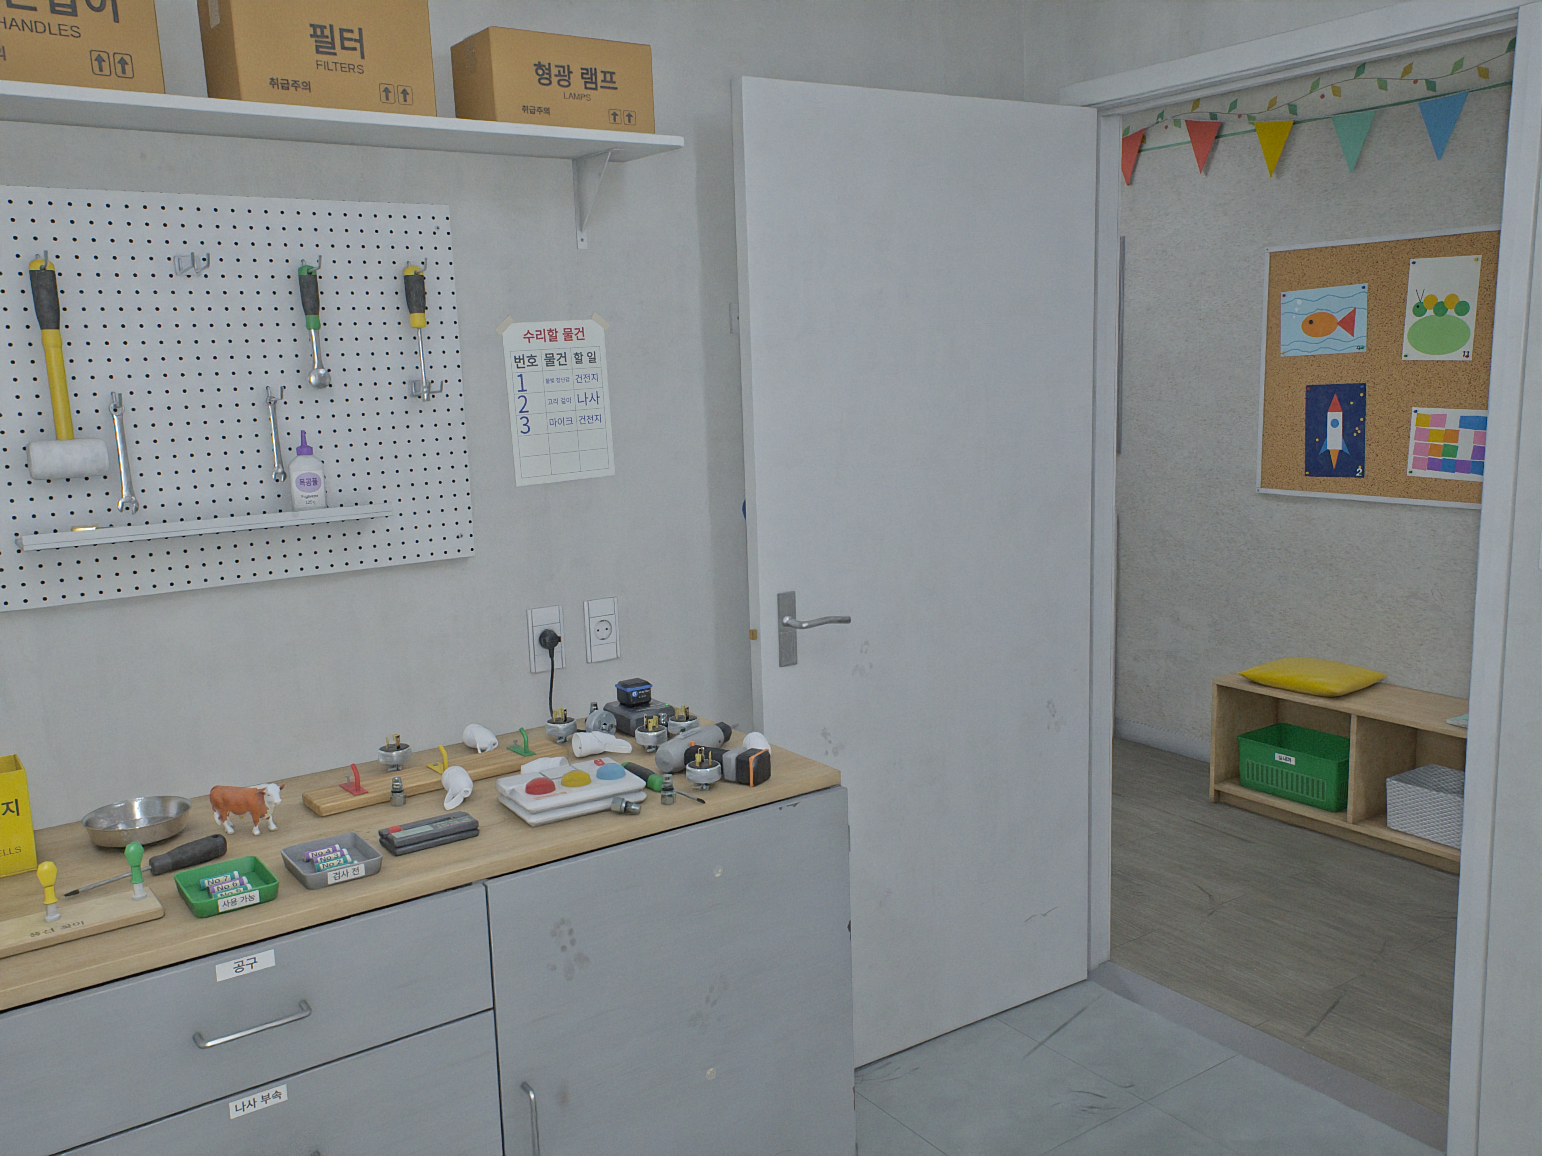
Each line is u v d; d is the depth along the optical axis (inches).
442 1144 74.64
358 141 87.26
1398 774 160.42
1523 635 91.90
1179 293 188.49
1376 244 163.93
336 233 87.99
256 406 86.47
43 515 80.42
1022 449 115.89
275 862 76.03
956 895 118.53
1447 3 90.44
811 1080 89.77
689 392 105.91
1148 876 154.05
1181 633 195.55
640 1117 82.11
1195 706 195.17
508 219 95.56
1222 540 187.73
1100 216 119.12
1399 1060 114.48
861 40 111.15
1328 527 174.24
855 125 102.14
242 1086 67.84
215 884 71.31
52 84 71.41
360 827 81.18
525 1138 77.64
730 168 105.50
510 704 100.41
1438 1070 112.87
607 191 99.69
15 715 81.78
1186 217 186.05
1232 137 178.74
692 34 102.13
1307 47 98.87
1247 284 179.52
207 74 81.59
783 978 87.26
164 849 78.77
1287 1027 120.16
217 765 88.84
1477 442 156.93
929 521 111.26
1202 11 106.17
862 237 103.84
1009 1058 116.14
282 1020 67.19
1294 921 141.44
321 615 91.48
